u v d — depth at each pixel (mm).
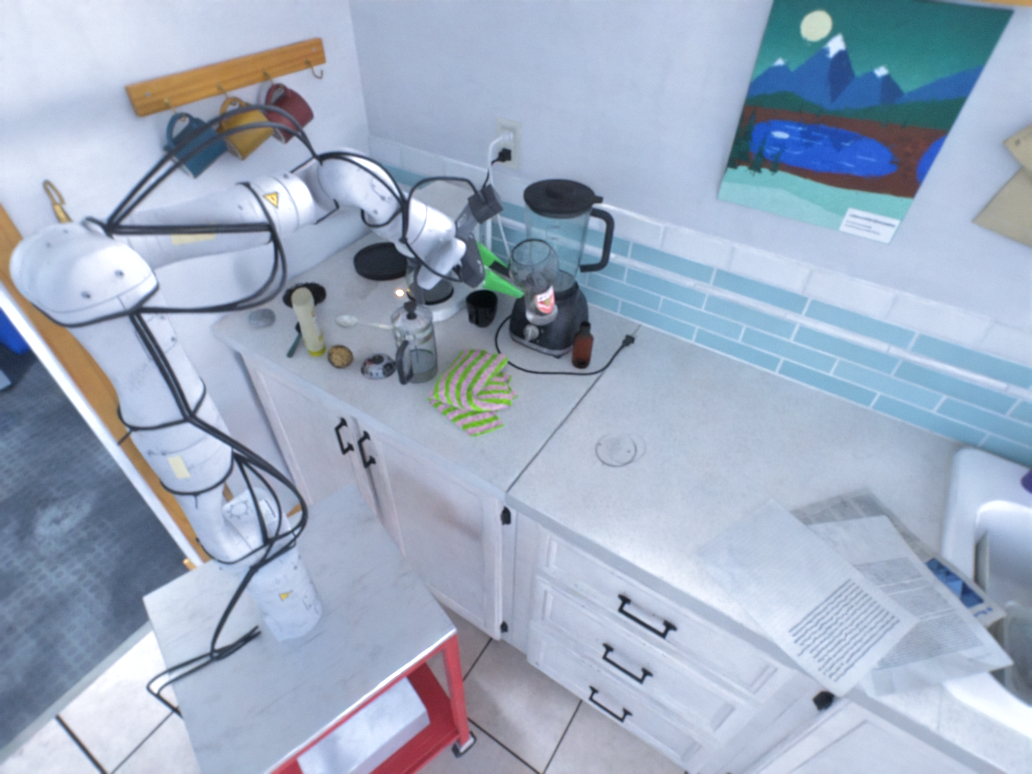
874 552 977
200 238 609
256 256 1449
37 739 1538
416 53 1363
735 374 1308
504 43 1224
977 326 1023
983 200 923
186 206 600
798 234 1114
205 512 705
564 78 1195
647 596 1052
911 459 1131
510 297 1518
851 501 1054
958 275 1003
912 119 897
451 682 1147
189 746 1532
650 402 1237
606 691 1419
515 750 1537
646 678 1252
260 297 1500
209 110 1207
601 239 1364
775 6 911
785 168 1040
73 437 2317
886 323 1109
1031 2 758
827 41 900
